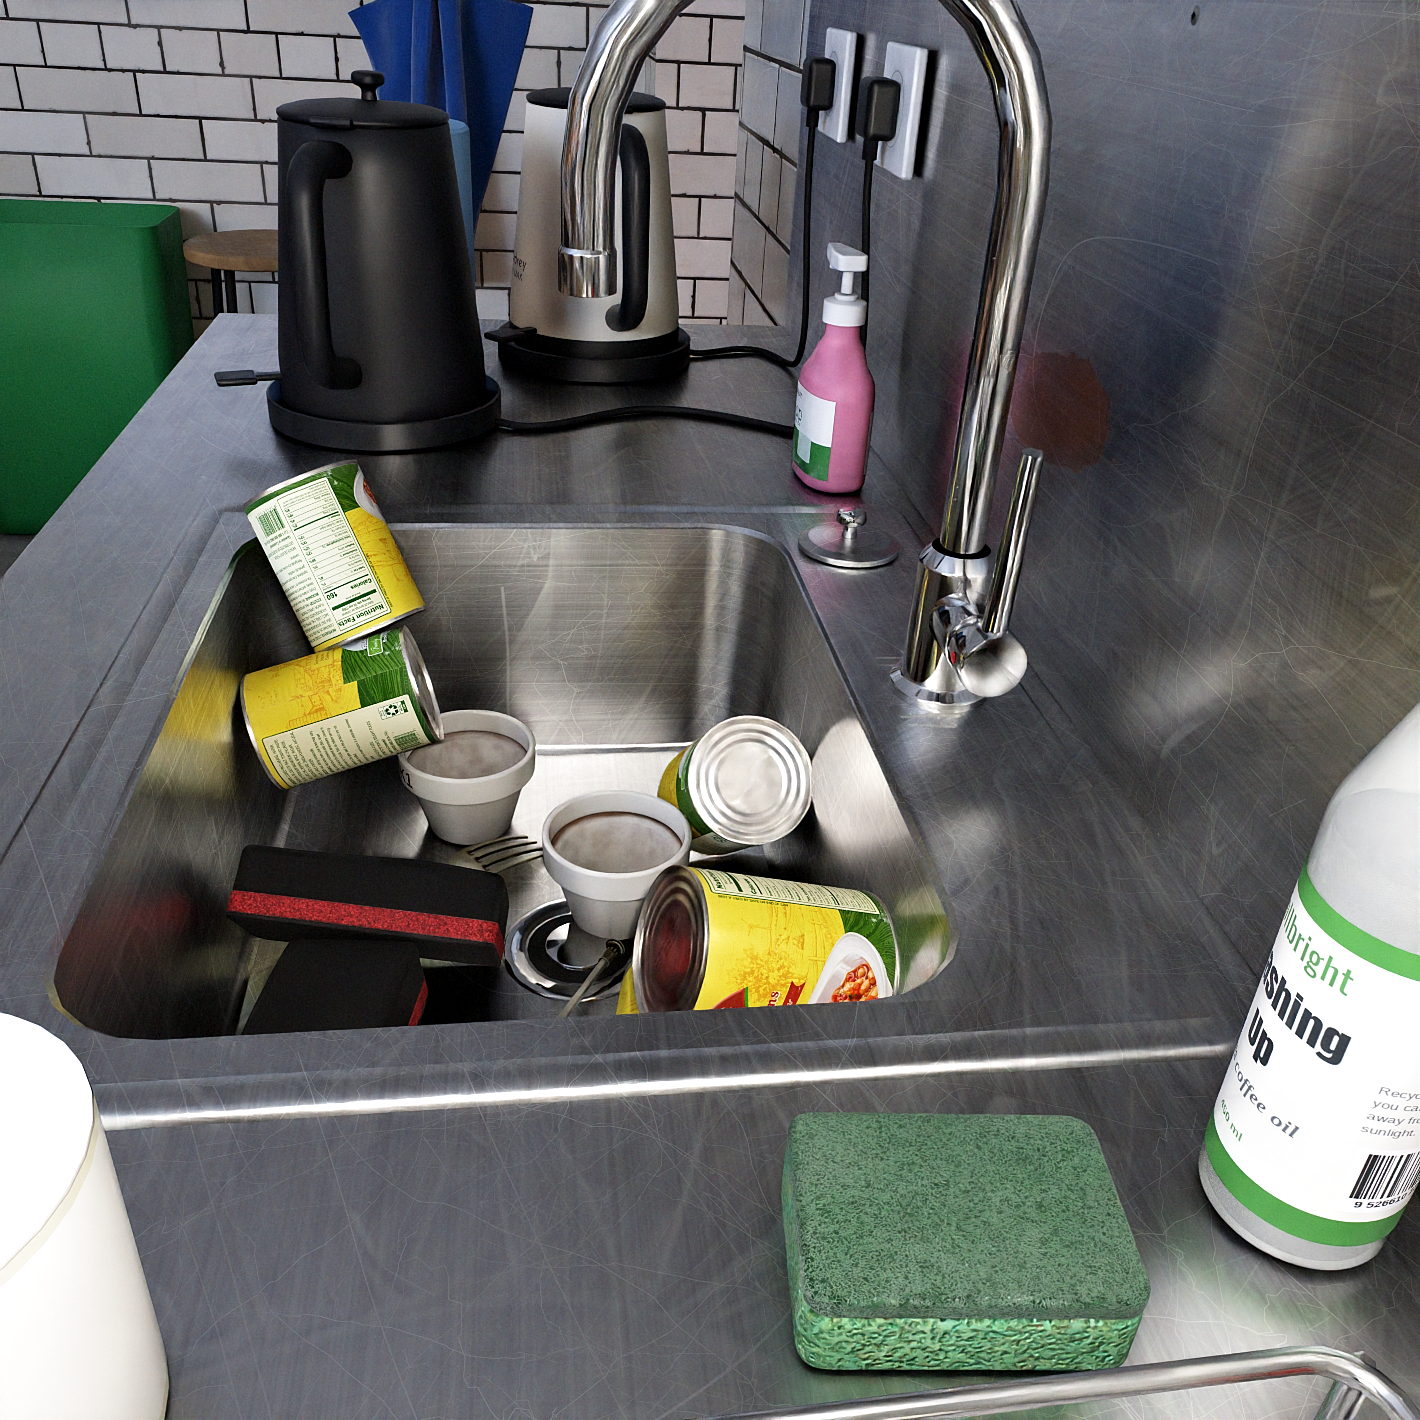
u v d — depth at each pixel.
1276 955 0.362
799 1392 0.341
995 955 0.496
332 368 0.885
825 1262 0.340
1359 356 0.428
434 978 0.713
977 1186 0.364
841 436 0.908
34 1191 0.263
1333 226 0.440
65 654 0.666
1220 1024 0.467
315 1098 0.414
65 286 2.668
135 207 2.852
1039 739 0.638
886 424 0.989
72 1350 0.274
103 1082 0.417
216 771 0.695
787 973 0.553
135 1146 0.399
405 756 0.812
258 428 0.990
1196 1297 0.373
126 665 0.651
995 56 0.516
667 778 0.797
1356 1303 0.374
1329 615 0.447
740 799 0.734
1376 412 0.420
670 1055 0.440
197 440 0.958
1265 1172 0.374
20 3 2.656
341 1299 0.358
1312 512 0.455
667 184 1.127
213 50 2.746
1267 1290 0.376
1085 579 0.642
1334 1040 0.343
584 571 0.866
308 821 0.834
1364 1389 0.249
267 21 2.731
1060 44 0.657
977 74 0.777
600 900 0.711
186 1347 0.343
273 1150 0.400
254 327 1.246
